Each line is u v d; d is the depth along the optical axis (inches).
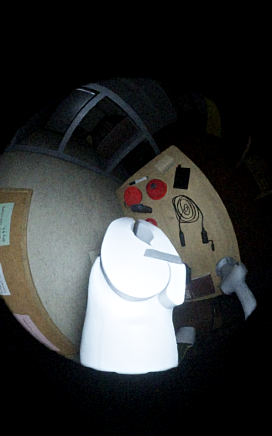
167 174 14.25
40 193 7.59
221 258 8.77
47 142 8.67
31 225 5.83
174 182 13.01
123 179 35.01
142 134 13.09
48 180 8.99
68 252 8.68
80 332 3.76
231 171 19.65
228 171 20.92
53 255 7.03
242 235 19.22
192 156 32.03
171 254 2.23
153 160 15.75
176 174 12.58
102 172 20.52
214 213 9.79
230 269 6.13
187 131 28.82
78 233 10.89
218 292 7.79
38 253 5.65
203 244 10.97
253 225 14.17
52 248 7.25
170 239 14.54
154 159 15.58
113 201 21.42
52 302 4.23
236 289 3.11
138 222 4.89
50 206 8.61
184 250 12.94
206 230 10.71
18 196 4.33
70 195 11.96
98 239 13.23
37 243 5.93
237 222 21.36
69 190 12.08
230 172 20.24
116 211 20.56
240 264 4.48
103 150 15.98
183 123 27.95
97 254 11.59
